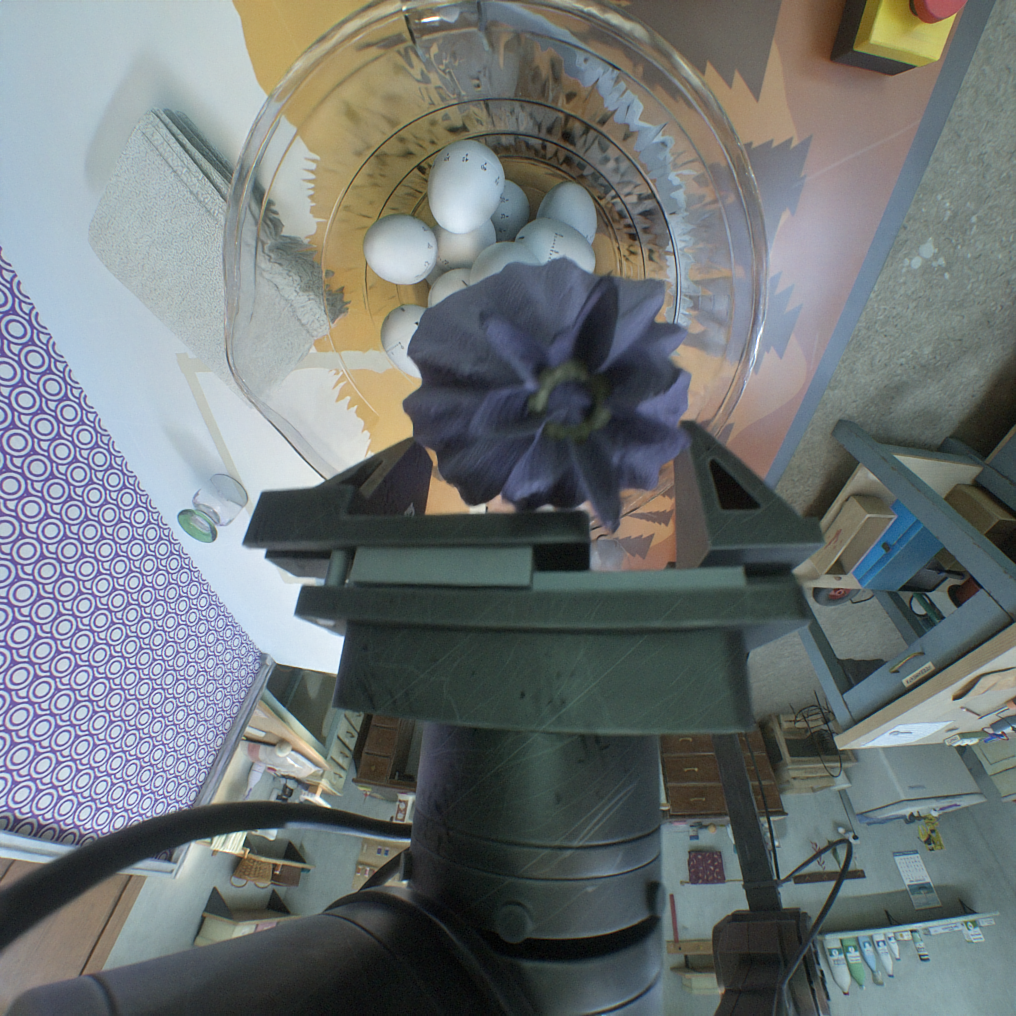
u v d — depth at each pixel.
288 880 1.921
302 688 2.423
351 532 0.087
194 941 1.378
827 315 0.382
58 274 0.409
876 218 0.311
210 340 0.407
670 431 0.063
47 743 0.481
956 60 0.219
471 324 0.080
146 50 0.265
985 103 0.597
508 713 0.066
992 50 0.535
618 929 0.052
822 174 0.297
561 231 0.273
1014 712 0.824
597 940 0.054
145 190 0.305
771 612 0.061
